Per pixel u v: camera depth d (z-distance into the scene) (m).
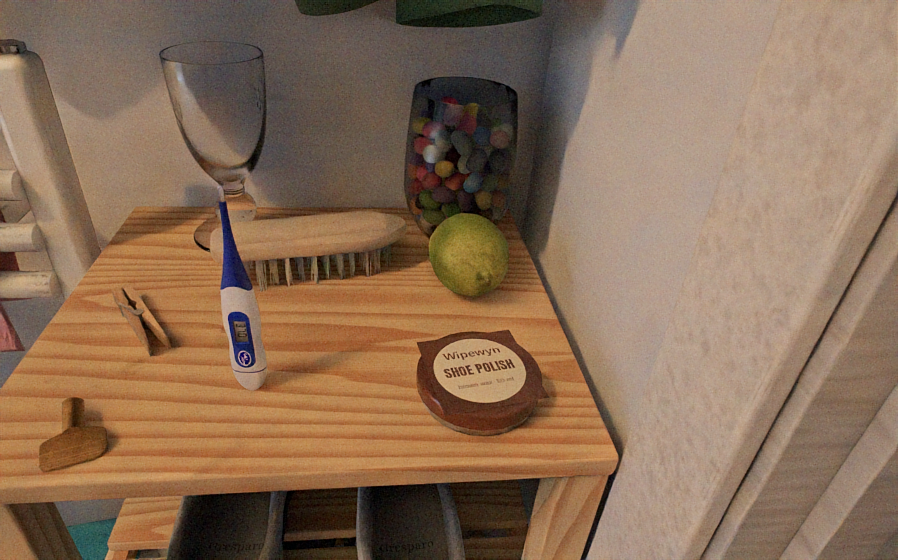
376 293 0.418
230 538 0.439
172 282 0.415
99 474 0.278
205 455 0.291
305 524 0.467
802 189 0.180
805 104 0.179
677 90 0.280
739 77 0.233
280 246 0.398
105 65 0.448
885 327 0.180
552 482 0.333
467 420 0.302
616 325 0.351
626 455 0.306
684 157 0.274
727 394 0.219
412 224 0.509
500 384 0.320
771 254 0.194
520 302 0.419
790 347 0.190
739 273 0.211
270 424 0.311
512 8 0.383
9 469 0.278
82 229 0.433
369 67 0.469
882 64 0.152
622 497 0.312
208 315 0.386
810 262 0.177
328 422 0.314
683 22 0.274
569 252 0.433
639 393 0.321
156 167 0.497
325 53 0.460
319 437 0.305
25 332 0.576
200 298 0.401
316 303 0.404
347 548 0.452
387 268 0.447
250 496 0.472
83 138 0.477
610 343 0.360
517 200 0.550
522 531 0.486
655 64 0.301
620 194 0.344
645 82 0.312
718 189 0.224
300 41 0.453
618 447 0.349
